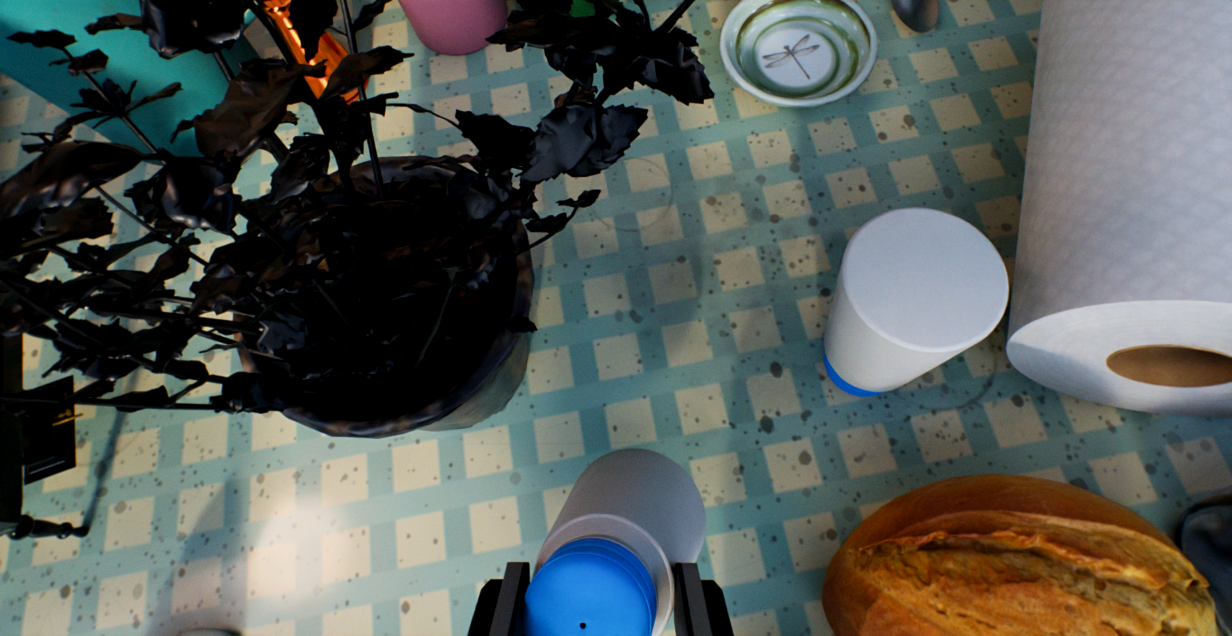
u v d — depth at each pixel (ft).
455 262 0.730
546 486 1.143
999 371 1.161
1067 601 0.791
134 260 1.367
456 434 1.187
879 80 1.403
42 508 1.190
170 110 1.306
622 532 0.707
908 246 0.866
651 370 1.205
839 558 0.985
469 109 1.449
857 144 1.349
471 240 0.692
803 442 1.140
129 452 1.217
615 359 1.218
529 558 1.102
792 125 1.377
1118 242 0.869
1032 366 1.072
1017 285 1.027
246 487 1.178
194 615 1.106
